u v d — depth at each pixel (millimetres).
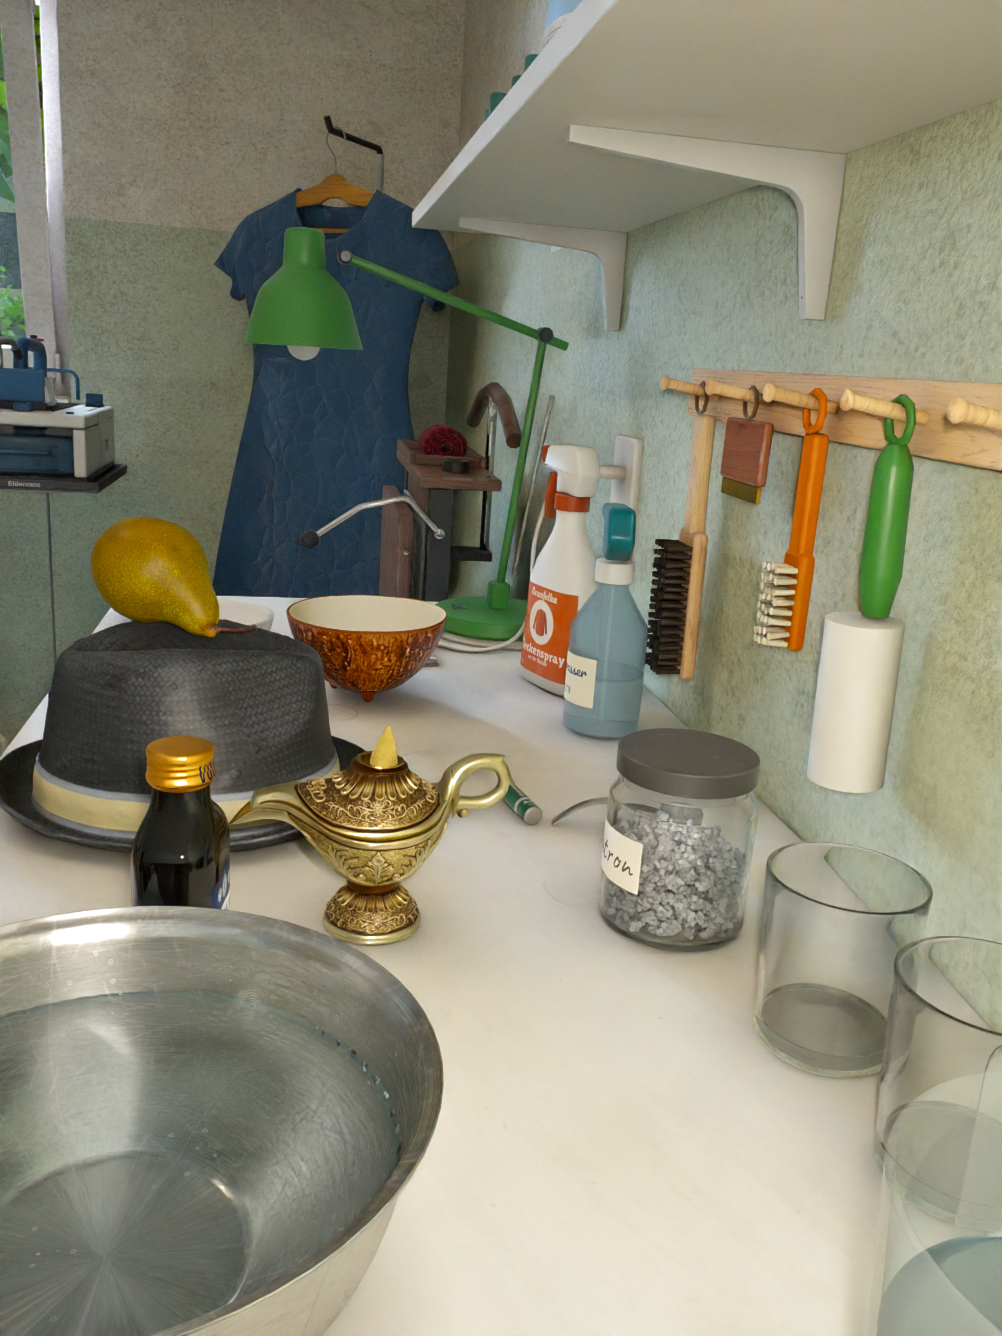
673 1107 509
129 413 2792
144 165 2647
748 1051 556
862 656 654
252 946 449
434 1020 564
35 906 648
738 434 866
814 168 769
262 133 2672
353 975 426
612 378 1350
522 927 662
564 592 1102
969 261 629
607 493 1363
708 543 1023
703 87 619
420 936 644
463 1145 475
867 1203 458
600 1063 538
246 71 2630
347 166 2725
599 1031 564
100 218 2661
